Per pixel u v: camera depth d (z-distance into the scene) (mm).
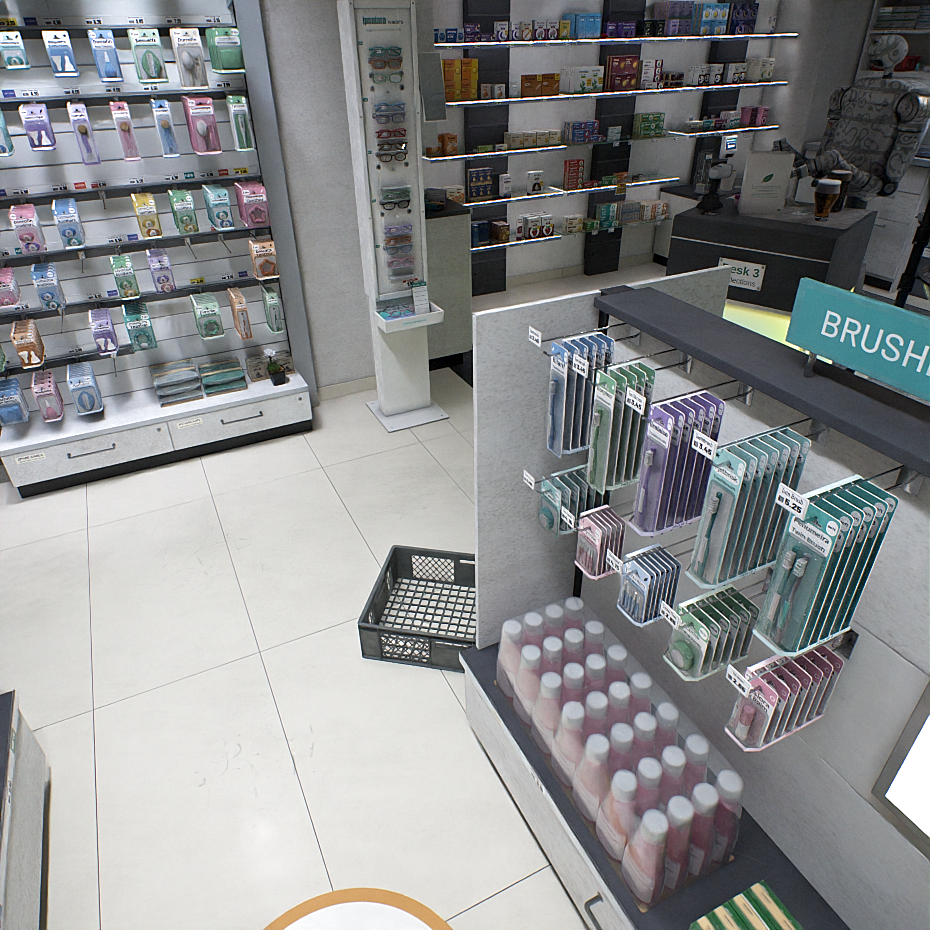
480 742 1930
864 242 3027
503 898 1582
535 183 4801
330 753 1909
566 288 5301
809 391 999
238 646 2251
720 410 1084
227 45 2557
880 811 1091
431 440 3364
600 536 1314
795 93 5283
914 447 862
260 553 2653
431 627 2296
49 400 2877
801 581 886
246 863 1660
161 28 2622
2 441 2887
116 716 2027
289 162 3110
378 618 2311
